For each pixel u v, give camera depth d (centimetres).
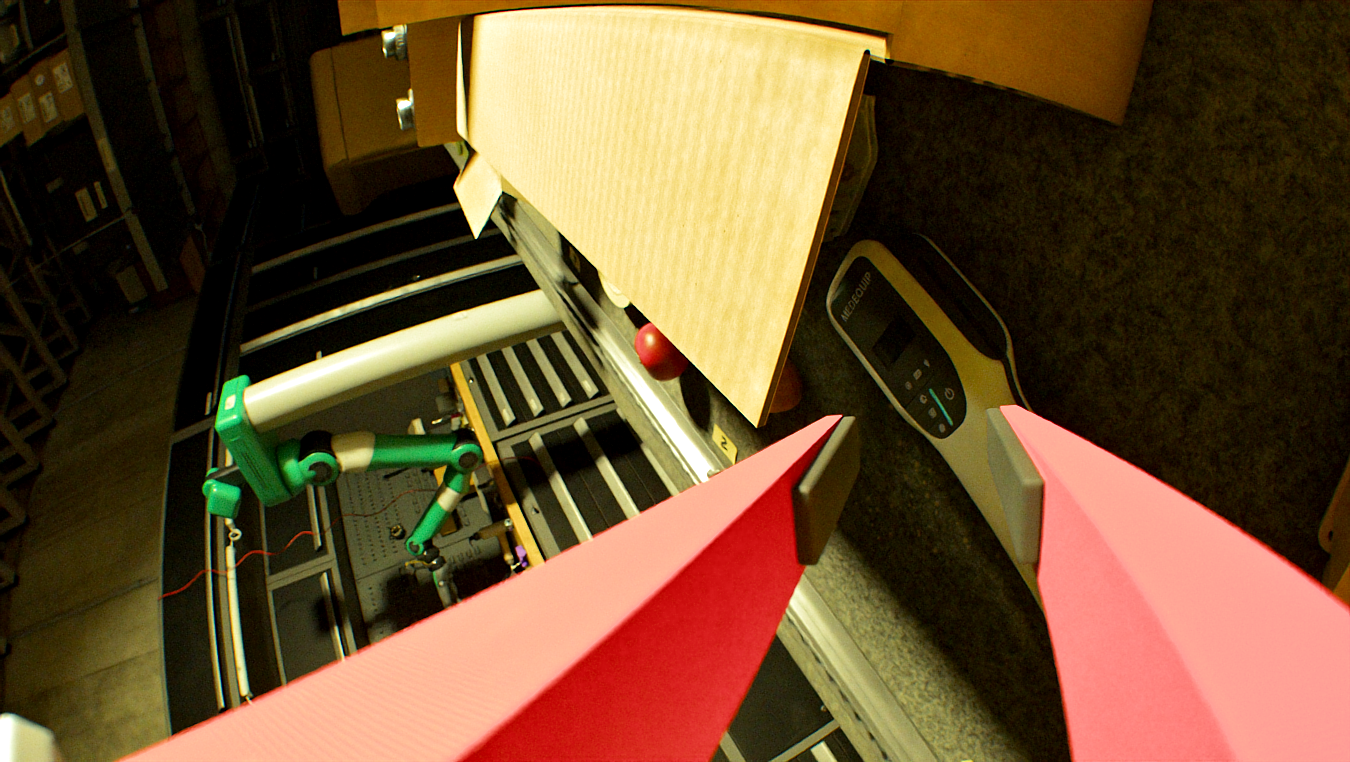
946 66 9.8
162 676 117.8
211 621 130.6
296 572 181.5
